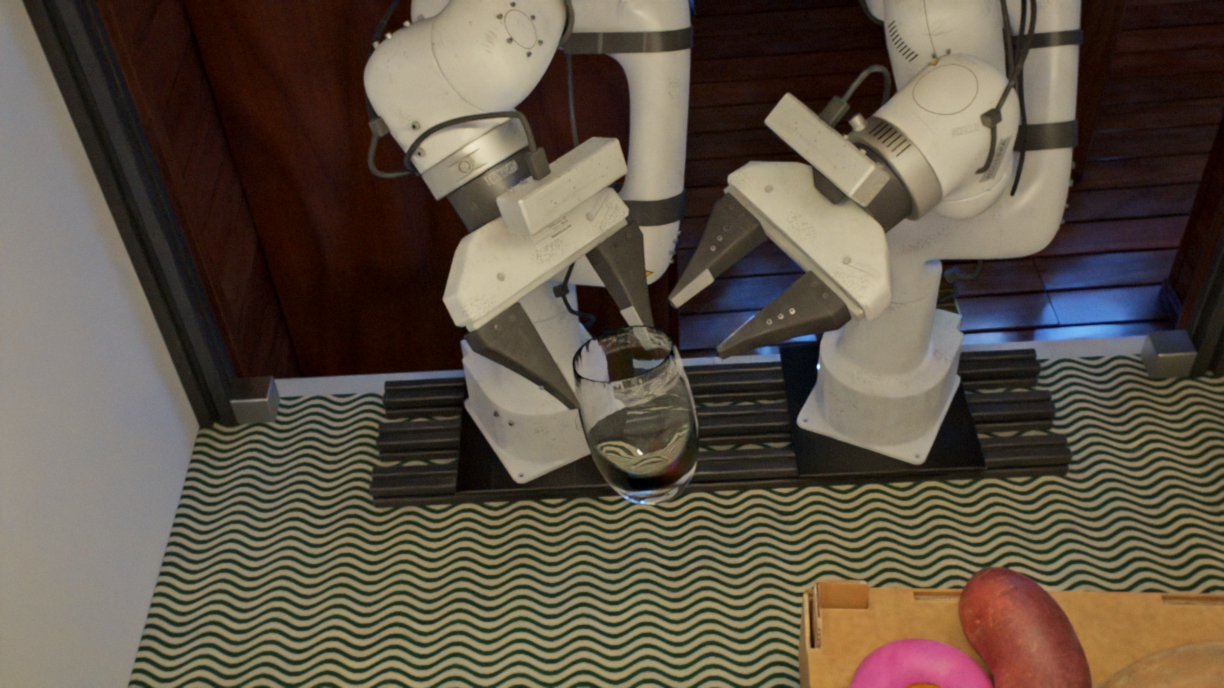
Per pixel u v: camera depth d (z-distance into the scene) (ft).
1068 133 3.563
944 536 4.084
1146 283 9.020
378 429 4.396
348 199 6.398
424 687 3.804
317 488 4.356
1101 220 9.520
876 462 4.153
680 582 4.014
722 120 10.632
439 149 2.800
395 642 3.917
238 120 6.056
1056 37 3.503
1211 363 4.487
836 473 4.130
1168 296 8.757
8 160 3.296
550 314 3.857
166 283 4.143
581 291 6.879
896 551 4.054
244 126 6.080
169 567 4.159
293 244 6.584
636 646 3.862
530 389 4.067
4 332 3.227
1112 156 10.023
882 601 3.278
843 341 4.153
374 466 4.411
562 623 3.932
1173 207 9.561
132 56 4.906
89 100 3.664
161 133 5.160
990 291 9.042
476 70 2.676
